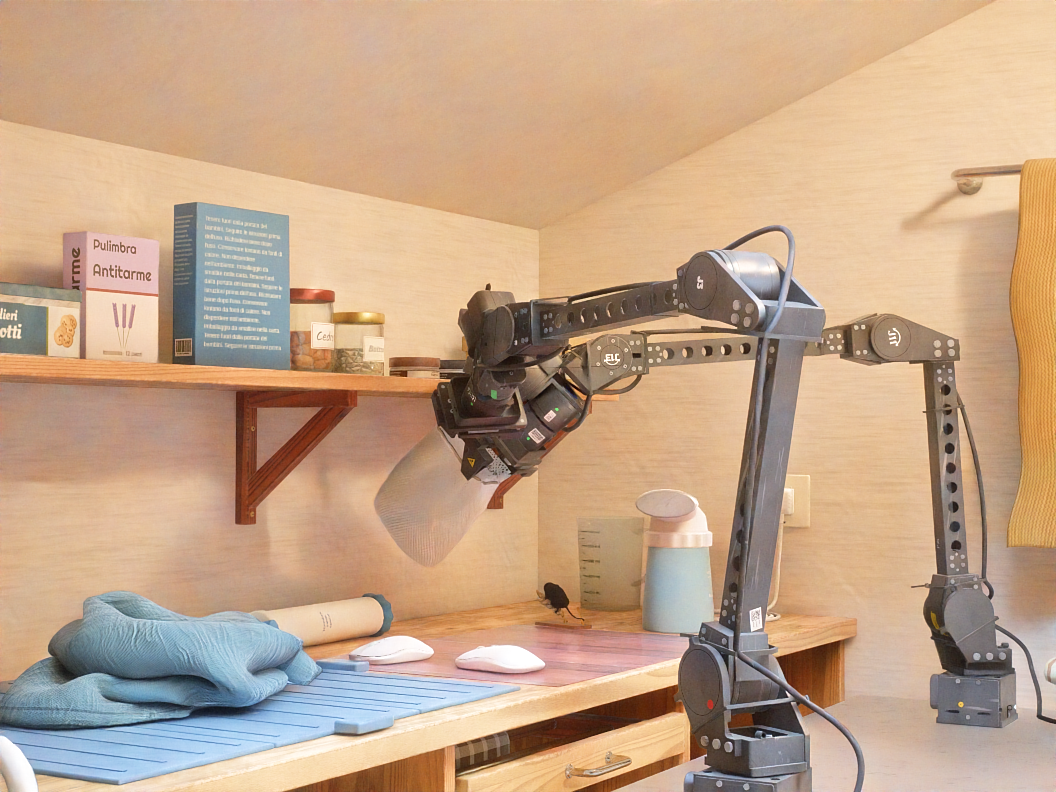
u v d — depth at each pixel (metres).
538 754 1.943
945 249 2.697
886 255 2.745
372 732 1.666
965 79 2.687
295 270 2.478
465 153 2.587
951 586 2.407
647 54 2.436
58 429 2.086
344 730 1.644
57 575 2.083
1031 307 2.514
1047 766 2.104
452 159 2.595
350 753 1.605
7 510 2.017
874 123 2.760
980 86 2.675
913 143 2.727
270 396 2.333
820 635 2.616
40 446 2.061
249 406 2.351
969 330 2.675
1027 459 2.518
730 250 1.753
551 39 2.282
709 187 2.902
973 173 2.574
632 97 2.579
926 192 2.714
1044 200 2.509
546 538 3.045
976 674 2.411
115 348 2.014
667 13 2.319
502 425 2.220
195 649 1.696
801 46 2.594
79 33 1.875
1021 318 2.525
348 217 2.587
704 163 2.908
